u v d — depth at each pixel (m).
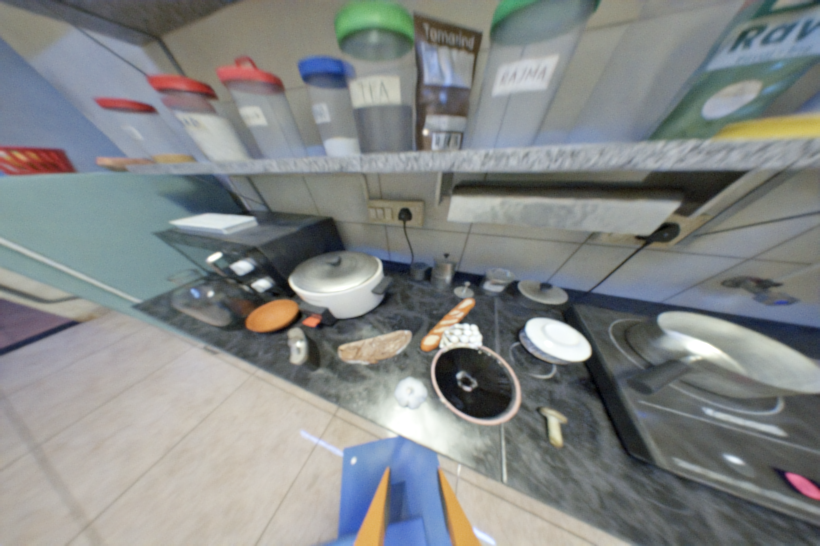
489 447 0.274
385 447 0.764
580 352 0.341
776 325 0.448
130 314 0.625
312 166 0.306
